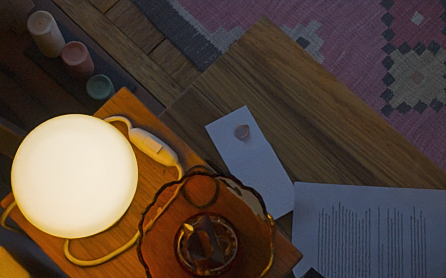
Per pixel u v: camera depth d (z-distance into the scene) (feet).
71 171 2.484
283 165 3.951
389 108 6.536
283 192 3.888
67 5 6.818
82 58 6.295
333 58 6.661
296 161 3.958
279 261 2.895
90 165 2.497
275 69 4.100
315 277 3.105
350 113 4.032
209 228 2.763
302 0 6.809
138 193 2.965
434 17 6.776
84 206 2.482
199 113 4.028
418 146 6.442
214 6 6.796
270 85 4.074
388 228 3.860
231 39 6.707
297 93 4.062
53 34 6.280
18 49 6.697
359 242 3.836
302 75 4.091
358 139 3.992
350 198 3.902
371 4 6.804
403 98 6.558
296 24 6.751
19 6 6.263
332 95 4.060
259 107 4.039
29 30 6.188
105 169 2.505
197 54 6.668
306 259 3.812
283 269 2.886
